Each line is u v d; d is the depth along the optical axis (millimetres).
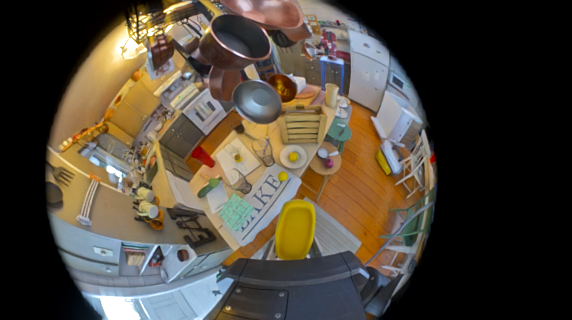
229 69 144
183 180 1457
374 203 709
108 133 845
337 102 520
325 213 1032
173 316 645
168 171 1227
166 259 629
